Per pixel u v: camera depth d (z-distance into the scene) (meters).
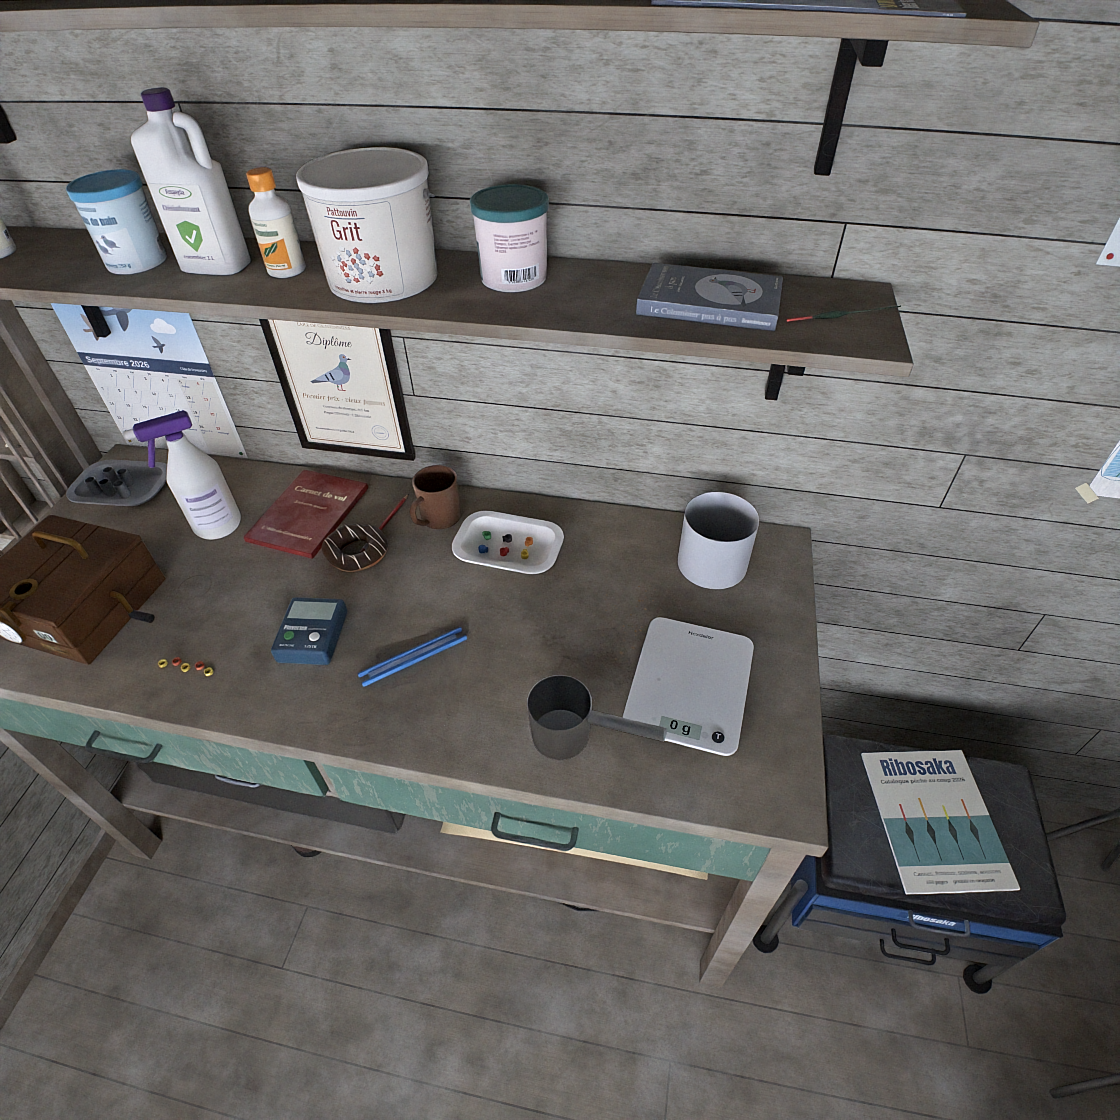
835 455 1.212
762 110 0.872
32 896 1.572
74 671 1.130
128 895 1.706
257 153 1.036
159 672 1.127
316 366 1.288
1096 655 1.424
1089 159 0.835
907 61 0.806
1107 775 1.705
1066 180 0.856
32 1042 1.488
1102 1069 1.425
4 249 1.101
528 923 1.655
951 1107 1.391
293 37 0.915
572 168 0.967
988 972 1.488
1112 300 0.943
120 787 1.672
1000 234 0.915
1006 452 1.141
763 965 1.584
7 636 1.138
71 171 1.112
